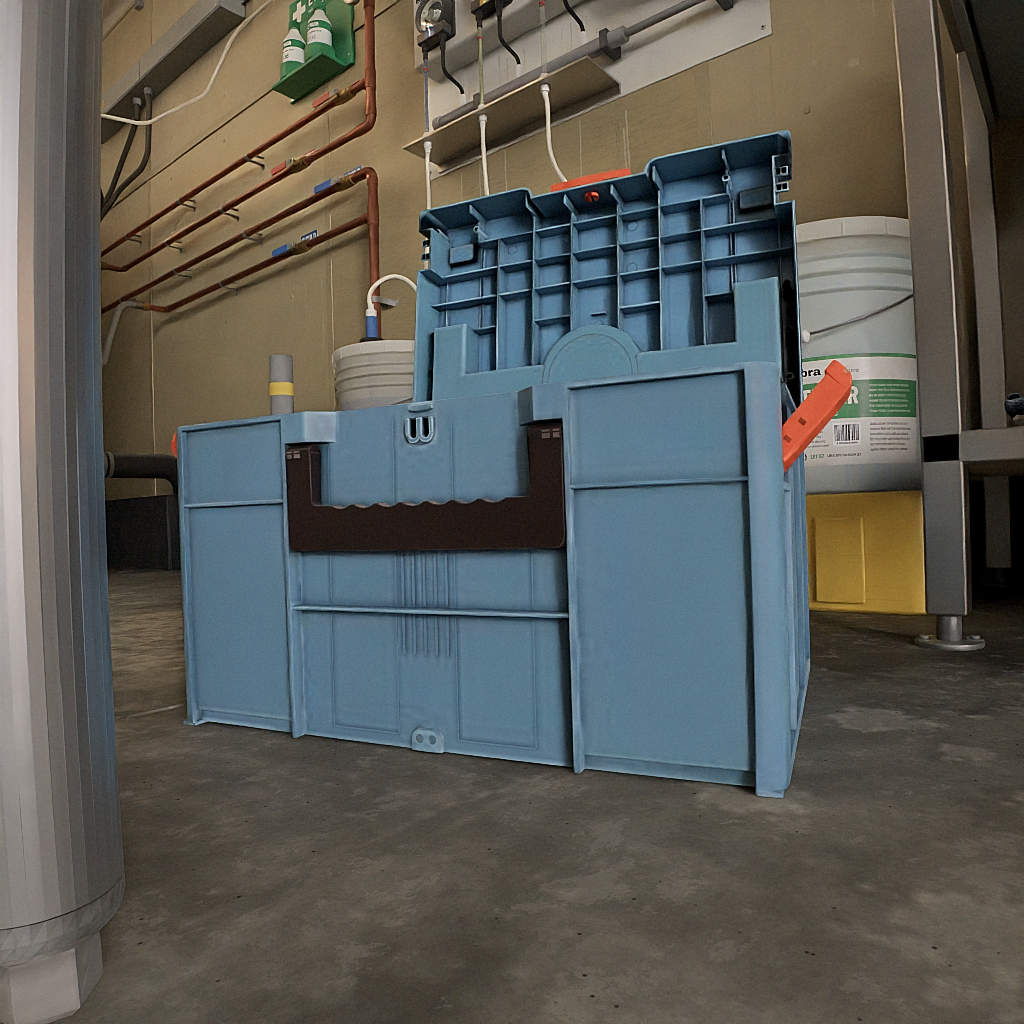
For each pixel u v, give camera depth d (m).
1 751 0.176
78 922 0.186
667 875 0.268
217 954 0.224
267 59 2.385
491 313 0.805
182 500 0.488
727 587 0.346
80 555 0.192
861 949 0.215
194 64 2.705
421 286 0.803
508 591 0.400
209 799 0.356
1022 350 1.094
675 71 1.448
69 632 0.188
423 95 1.914
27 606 0.180
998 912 0.229
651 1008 0.194
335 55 2.129
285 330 2.333
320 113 2.107
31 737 0.180
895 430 0.974
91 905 0.190
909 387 0.981
